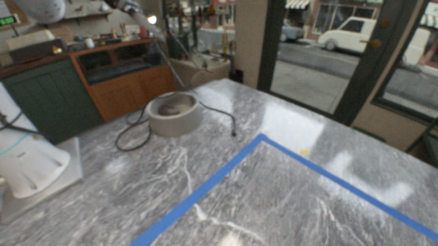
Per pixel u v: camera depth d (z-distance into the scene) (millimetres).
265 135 446
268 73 1640
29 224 204
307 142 422
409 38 753
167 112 440
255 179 325
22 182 224
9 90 713
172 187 305
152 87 1558
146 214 256
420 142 879
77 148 366
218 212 266
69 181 281
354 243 212
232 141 424
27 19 1443
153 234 230
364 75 1009
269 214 263
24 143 224
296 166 353
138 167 342
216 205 277
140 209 263
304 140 429
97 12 2094
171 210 266
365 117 1123
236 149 399
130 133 443
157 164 352
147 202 275
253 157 377
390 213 244
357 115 1165
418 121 851
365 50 936
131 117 515
